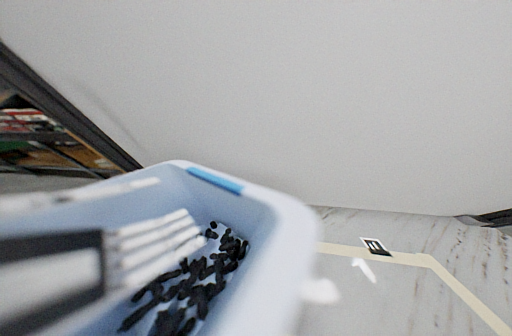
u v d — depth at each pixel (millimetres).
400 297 237
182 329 194
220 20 133
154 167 190
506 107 161
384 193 347
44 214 123
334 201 421
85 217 149
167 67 173
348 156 258
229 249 292
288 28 131
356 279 263
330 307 227
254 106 201
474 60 132
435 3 109
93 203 150
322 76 159
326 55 144
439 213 396
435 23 117
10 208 71
